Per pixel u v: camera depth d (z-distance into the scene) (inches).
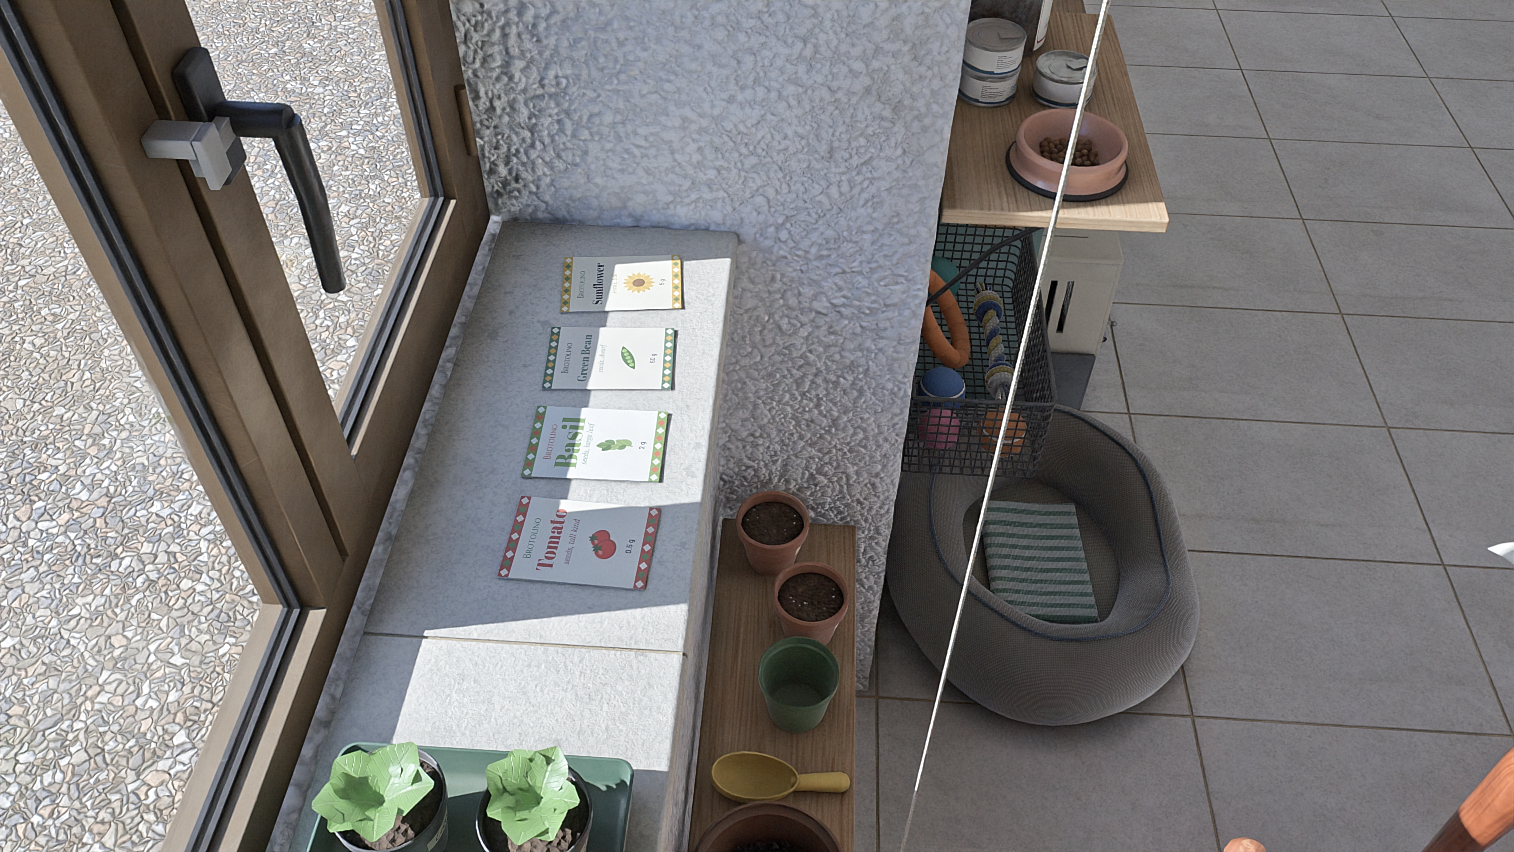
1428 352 96.85
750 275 50.73
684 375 43.02
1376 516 85.07
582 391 42.41
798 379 55.19
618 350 43.76
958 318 66.98
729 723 53.87
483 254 48.91
